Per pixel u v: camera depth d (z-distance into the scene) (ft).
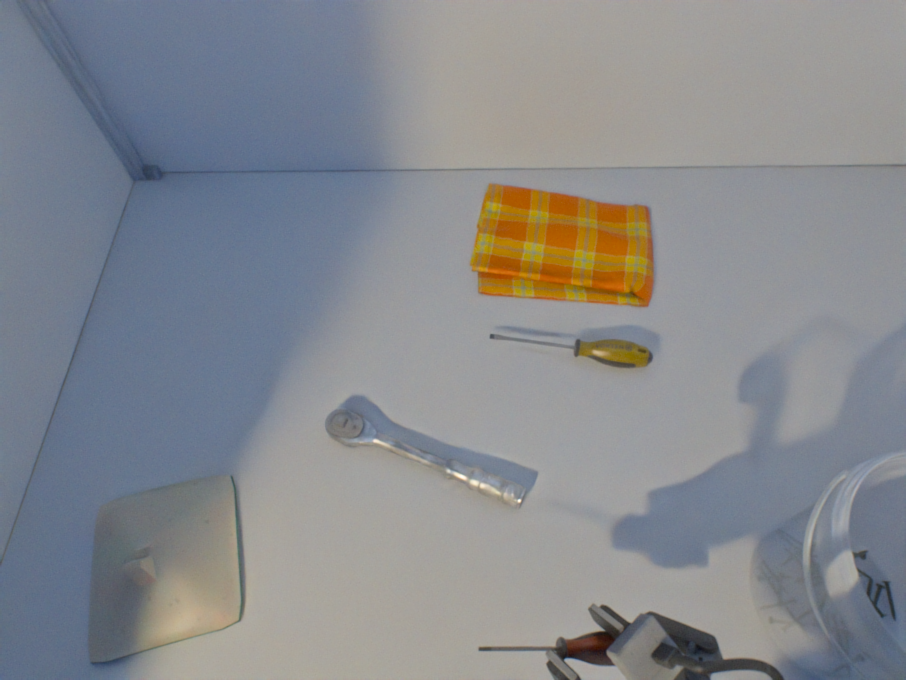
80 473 2.093
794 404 2.383
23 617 1.843
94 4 2.170
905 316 2.652
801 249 2.839
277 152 2.841
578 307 2.589
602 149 2.963
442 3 2.252
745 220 2.924
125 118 2.614
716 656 1.346
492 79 2.563
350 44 2.375
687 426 2.307
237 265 2.620
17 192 2.061
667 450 2.249
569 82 2.602
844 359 2.511
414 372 2.376
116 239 2.665
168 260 2.616
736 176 3.093
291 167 2.931
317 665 1.813
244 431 2.207
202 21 2.252
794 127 2.919
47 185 2.222
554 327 2.526
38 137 2.180
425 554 2.003
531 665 1.842
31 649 1.799
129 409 2.231
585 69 2.549
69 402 2.234
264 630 1.857
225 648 1.825
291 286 2.573
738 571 2.024
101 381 2.287
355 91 2.570
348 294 2.566
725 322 2.585
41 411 2.145
